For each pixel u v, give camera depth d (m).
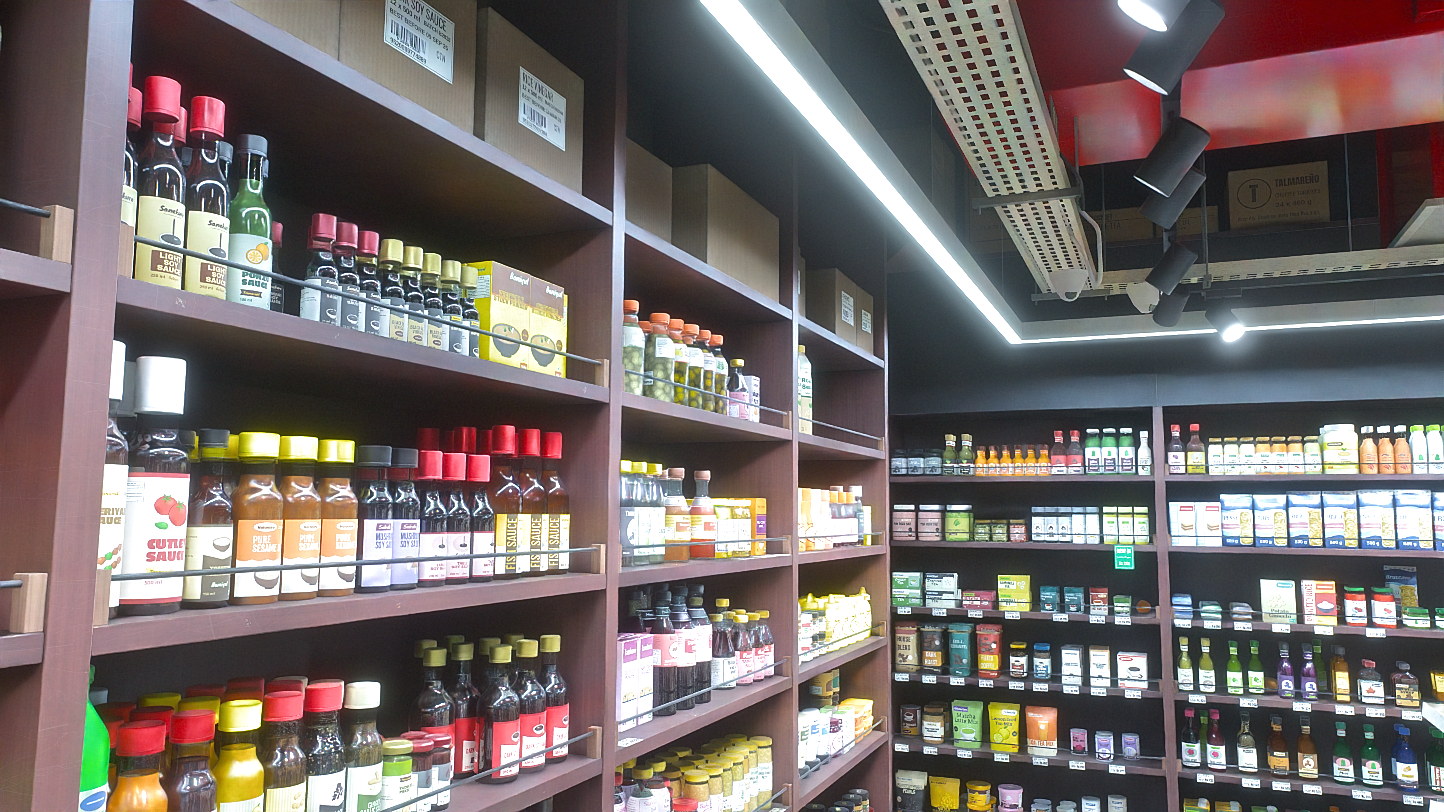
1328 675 4.423
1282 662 4.212
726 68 2.625
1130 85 2.415
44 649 0.865
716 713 2.111
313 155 1.439
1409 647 4.324
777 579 2.577
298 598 1.167
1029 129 2.201
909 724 4.843
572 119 1.729
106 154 0.928
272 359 1.274
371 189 1.587
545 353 1.640
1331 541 4.170
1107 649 4.486
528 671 1.621
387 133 1.352
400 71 1.342
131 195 0.994
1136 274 3.624
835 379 3.541
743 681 2.383
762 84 2.720
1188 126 1.910
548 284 1.655
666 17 2.359
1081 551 4.847
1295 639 4.482
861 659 3.414
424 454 1.402
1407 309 3.532
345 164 1.474
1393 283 4.119
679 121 2.810
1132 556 4.405
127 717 1.105
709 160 2.763
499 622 1.788
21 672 0.873
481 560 1.479
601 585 1.702
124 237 0.945
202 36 1.085
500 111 1.533
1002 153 2.347
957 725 4.673
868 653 3.406
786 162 2.676
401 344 1.275
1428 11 2.129
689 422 2.110
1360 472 4.448
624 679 1.899
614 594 1.737
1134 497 4.781
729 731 2.587
